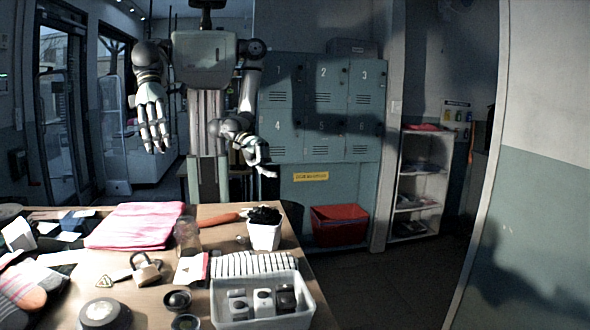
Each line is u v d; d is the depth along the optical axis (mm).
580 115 699
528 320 869
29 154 1756
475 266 1212
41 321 323
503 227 1061
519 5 873
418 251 2313
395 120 2035
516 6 889
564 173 777
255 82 1286
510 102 1007
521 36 900
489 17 2381
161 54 1109
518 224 983
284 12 1959
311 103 1875
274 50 1760
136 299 435
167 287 481
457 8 2273
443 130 2333
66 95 1788
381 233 2266
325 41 2089
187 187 3712
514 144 1004
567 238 752
